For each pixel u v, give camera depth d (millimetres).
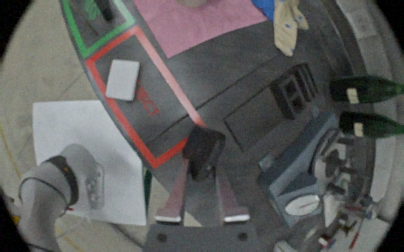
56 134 323
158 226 85
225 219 95
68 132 336
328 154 272
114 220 389
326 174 300
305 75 295
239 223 96
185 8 259
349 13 205
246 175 327
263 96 305
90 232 1039
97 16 216
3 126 635
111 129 371
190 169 184
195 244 74
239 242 74
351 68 345
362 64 300
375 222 344
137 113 262
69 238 962
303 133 349
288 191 278
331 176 310
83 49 219
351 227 433
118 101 251
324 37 369
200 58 279
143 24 245
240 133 300
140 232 1172
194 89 283
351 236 431
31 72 755
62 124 328
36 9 584
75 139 344
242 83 304
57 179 199
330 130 319
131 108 258
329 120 315
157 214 97
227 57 292
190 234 81
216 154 163
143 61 255
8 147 683
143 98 262
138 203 405
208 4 269
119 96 237
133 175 396
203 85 286
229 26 284
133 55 249
